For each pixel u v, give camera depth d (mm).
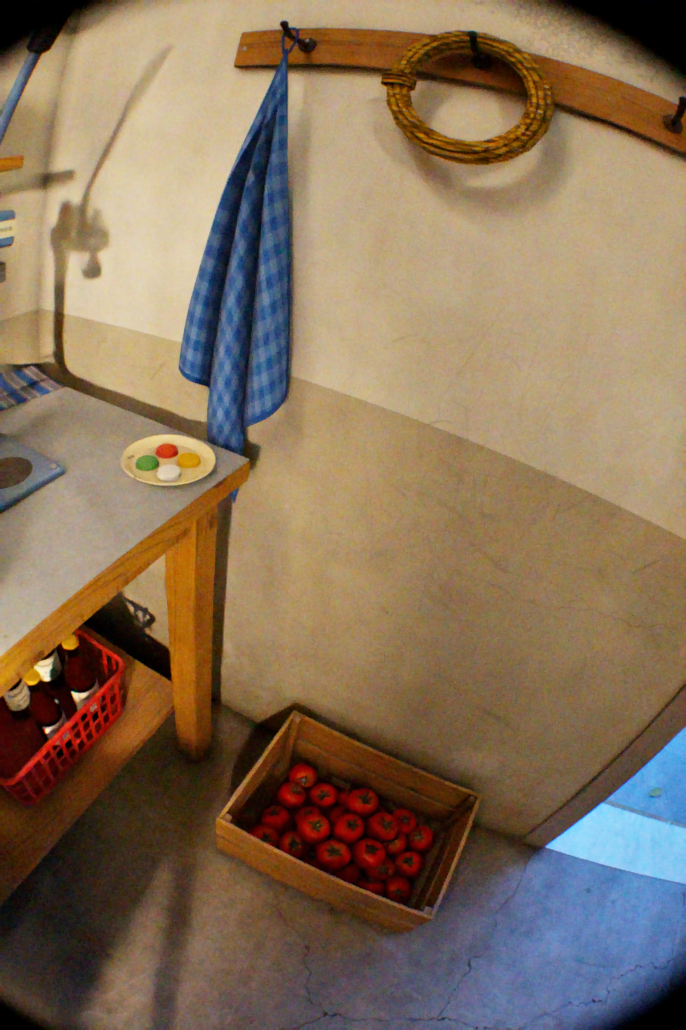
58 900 792
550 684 841
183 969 743
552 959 819
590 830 1128
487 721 949
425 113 492
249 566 1018
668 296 484
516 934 886
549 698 856
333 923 896
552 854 1071
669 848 1060
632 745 812
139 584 1227
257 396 719
